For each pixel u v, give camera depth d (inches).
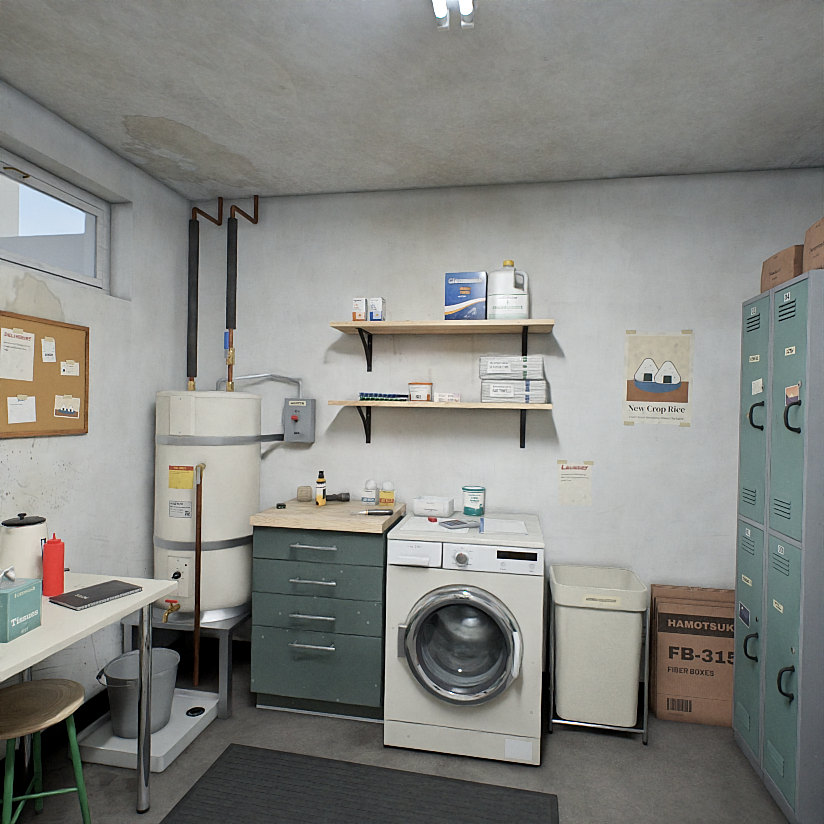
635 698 88.00
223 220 114.20
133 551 100.17
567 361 101.82
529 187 102.89
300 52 66.08
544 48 64.51
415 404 96.18
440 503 97.74
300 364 111.31
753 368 83.99
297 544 91.12
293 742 86.33
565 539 102.07
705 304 97.47
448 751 83.32
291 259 111.53
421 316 106.75
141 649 70.52
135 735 84.13
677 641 94.98
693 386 97.91
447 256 105.76
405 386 107.40
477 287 98.10
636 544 99.80
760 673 79.55
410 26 61.22
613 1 56.92
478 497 98.77
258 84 72.75
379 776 78.47
